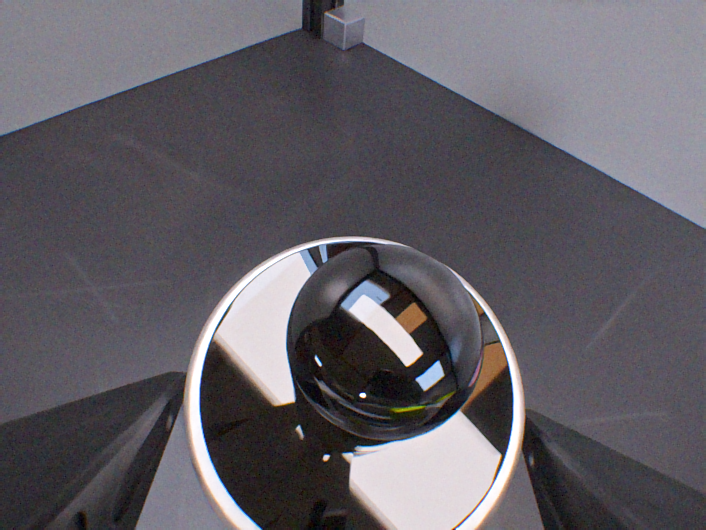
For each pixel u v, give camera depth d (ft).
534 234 1.449
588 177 1.654
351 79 1.931
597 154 1.659
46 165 1.459
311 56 2.023
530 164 1.672
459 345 0.178
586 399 1.111
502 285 1.310
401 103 1.849
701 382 1.166
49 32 1.457
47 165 1.459
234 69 1.905
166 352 1.096
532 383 1.126
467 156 1.669
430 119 1.796
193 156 1.544
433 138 1.720
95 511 0.204
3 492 0.175
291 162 1.566
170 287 1.212
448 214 1.472
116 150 1.531
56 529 0.172
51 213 1.336
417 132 1.735
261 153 1.582
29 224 1.303
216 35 1.886
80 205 1.365
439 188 1.547
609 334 1.235
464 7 1.724
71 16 1.475
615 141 1.594
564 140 1.718
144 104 1.703
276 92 1.824
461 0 1.719
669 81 1.396
